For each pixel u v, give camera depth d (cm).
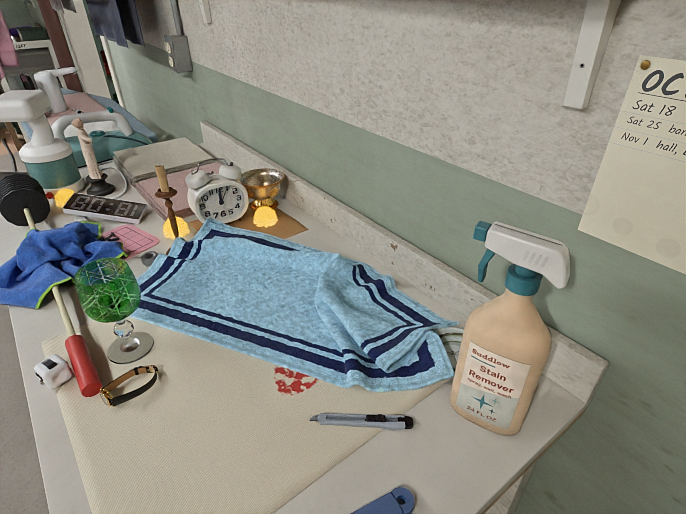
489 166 61.9
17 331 71.1
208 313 73.8
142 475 51.1
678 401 52.1
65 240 84.3
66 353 67.0
